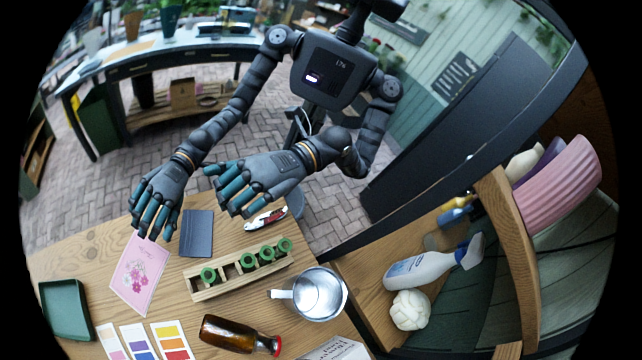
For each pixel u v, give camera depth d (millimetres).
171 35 693
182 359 160
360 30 338
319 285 337
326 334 301
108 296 137
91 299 100
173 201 225
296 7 3190
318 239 1406
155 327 169
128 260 202
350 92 473
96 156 757
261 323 270
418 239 557
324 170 1831
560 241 142
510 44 331
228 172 225
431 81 1808
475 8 734
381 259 454
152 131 1209
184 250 273
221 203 222
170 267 248
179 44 671
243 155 1526
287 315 297
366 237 292
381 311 371
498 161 112
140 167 1017
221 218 345
